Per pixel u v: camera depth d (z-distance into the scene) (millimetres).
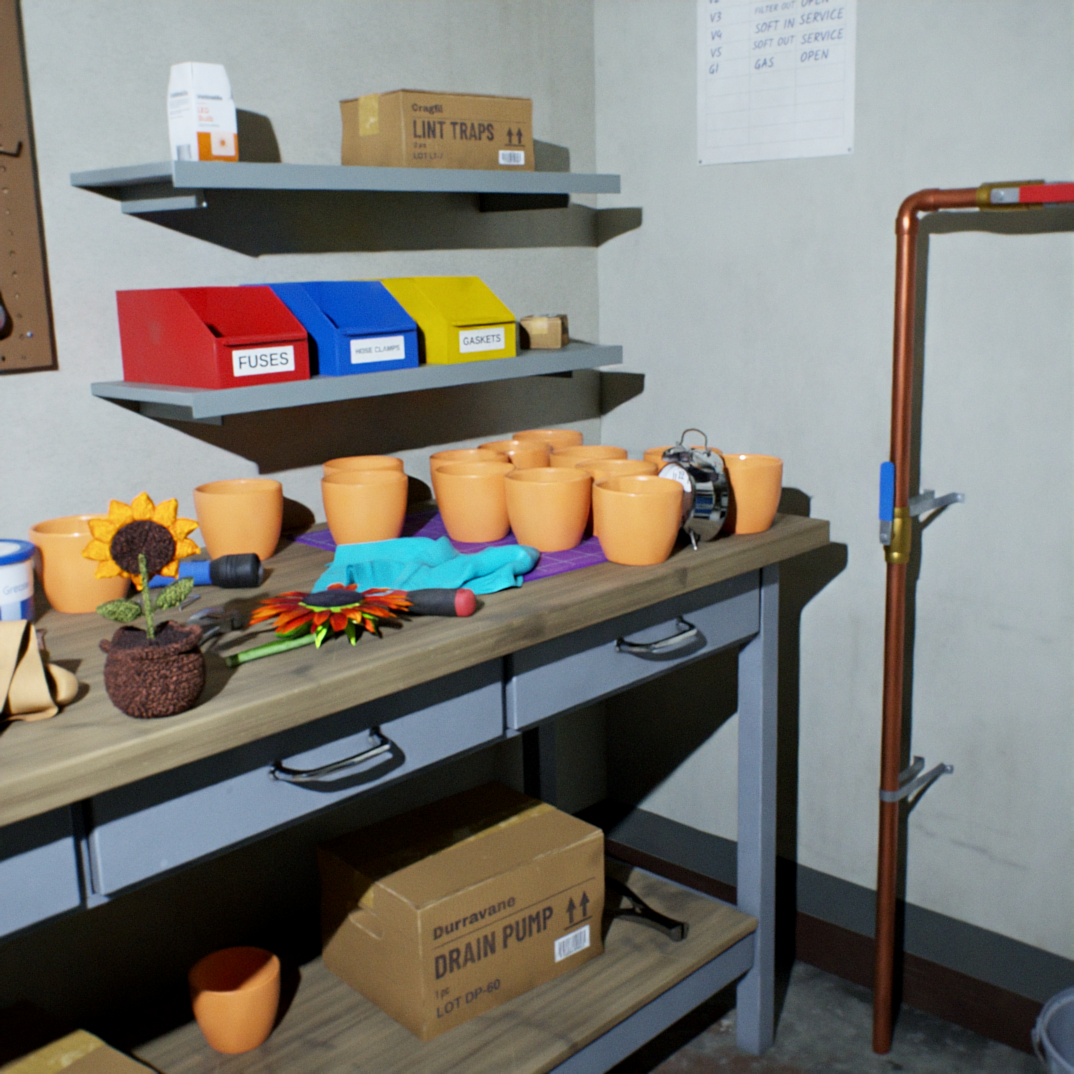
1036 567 1927
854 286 2055
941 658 2060
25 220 1598
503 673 1551
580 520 1759
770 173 2126
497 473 1799
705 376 2285
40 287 1622
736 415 2253
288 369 1651
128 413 1756
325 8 1905
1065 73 1780
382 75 1996
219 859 1956
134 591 1623
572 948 1894
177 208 1619
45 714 1187
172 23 1733
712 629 1834
